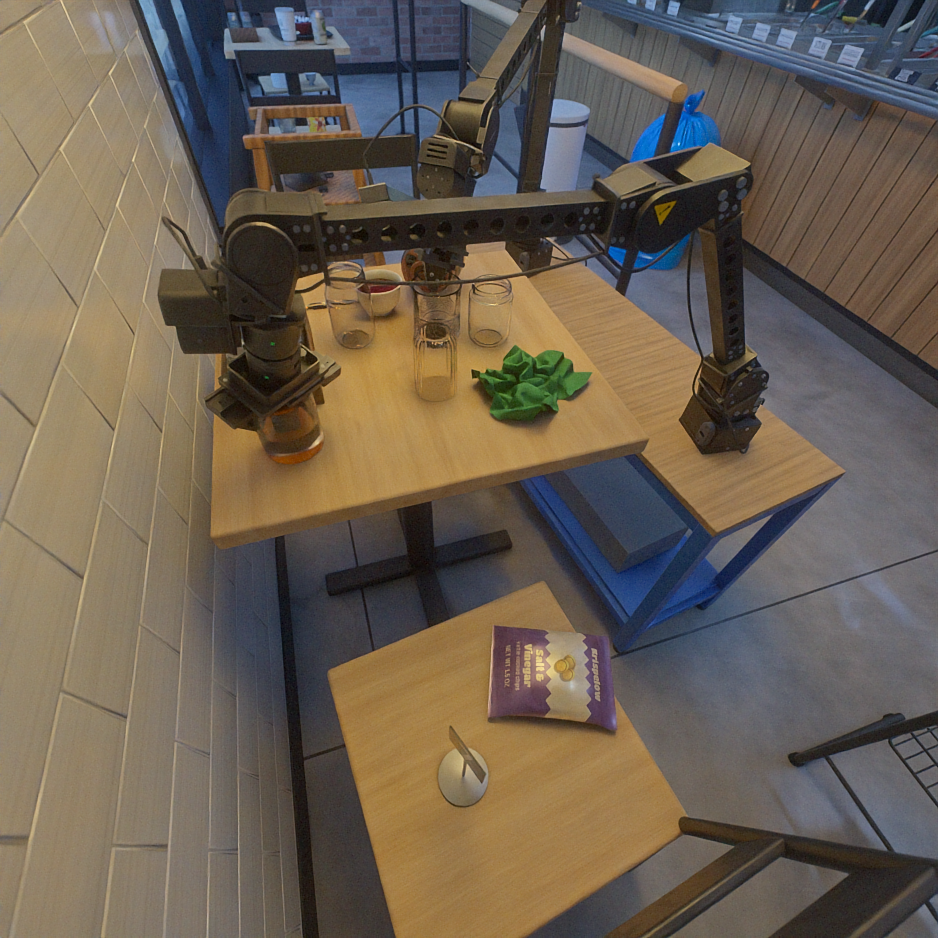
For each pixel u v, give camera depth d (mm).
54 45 639
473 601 1316
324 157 1269
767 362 2042
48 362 465
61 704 380
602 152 3524
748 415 850
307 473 628
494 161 3532
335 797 1023
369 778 658
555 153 2358
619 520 1197
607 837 623
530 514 1508
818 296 2194
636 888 940
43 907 321
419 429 685
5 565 355
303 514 587
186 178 1242
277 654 1070
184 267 1030
